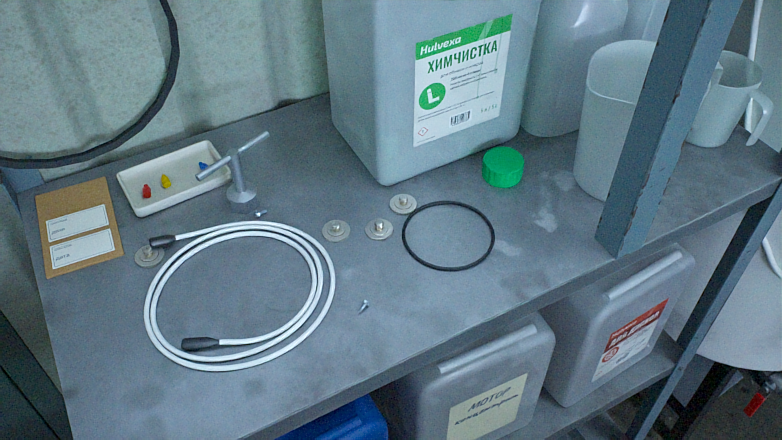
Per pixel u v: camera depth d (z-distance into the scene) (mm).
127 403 577
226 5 736
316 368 600
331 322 633
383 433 747
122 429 561
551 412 1001
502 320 653
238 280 667
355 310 642
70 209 730
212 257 687
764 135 878
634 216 637
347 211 731
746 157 787
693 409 1315
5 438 1021
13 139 718
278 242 701
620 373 1045
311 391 584
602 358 931
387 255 688
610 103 858
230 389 586
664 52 530
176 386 588
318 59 842
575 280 674
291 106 856
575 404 1010
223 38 760
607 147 800
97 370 599
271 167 779
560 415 998
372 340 619
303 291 658
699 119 835
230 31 759
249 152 797
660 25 1138
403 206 729
